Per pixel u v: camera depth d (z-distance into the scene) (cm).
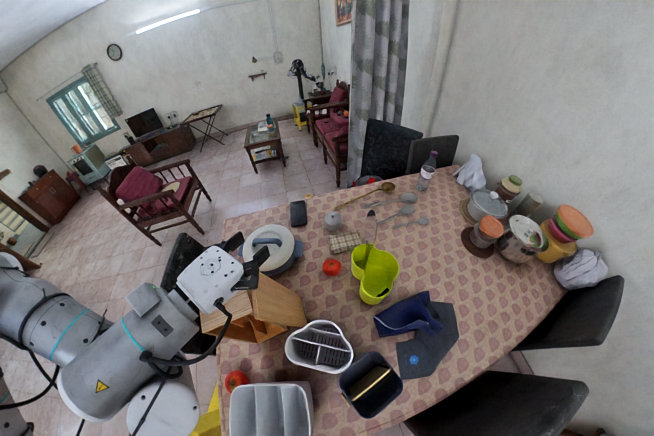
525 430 17.0
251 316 43.6
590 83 31.0
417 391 35.6
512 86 60.0
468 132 94.2
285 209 84.7
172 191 127.0
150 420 12.2
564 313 39.0
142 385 14.5
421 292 53.5
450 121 104.8
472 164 83.3
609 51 21.6
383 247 67.8
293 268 64.1
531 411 20.1
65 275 130.2
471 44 69.6
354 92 116.4
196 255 58.5
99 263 145.2
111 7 129.7
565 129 44.9
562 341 30.0
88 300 113.6
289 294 48.6
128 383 12.8
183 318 20.6
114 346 13.6
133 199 123.3
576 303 37.7
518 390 28.1
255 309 30.2
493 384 36.5
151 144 296.5
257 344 46.6
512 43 51.1
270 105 349.8
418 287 56.0
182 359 24.6
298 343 43.4
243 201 202.0
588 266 36.4
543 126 53.1
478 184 81.1
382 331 47.0
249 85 308.3
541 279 49.7
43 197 174.8
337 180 199.8
